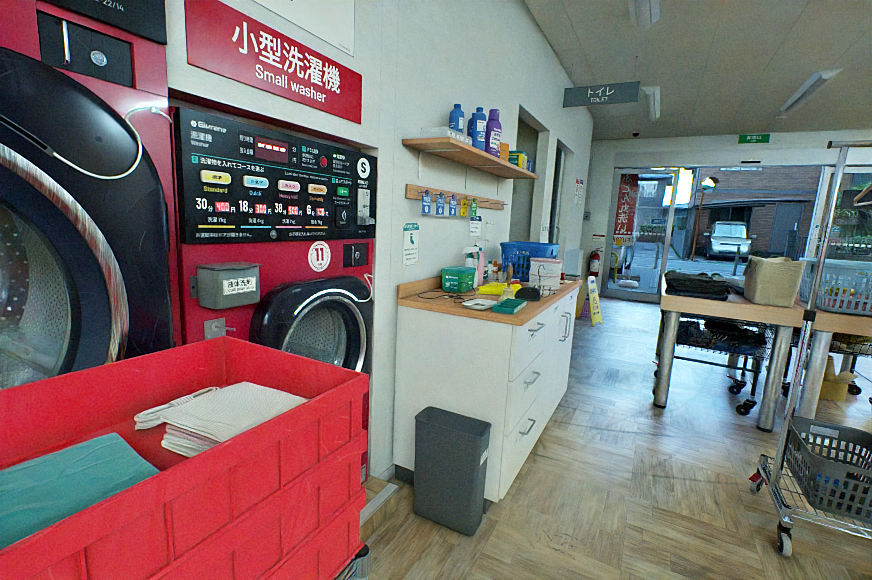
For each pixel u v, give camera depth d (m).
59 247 0.693
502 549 1.525
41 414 0.597
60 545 0.333
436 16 1.773
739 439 2.430
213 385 0.833
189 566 0.437
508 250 2.421
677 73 3.770
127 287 0.761
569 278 2.597
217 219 0.968
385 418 1.812
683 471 2.078
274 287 1.139
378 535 1.562
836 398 3.084
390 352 1.781
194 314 0.960
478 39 2.157
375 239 1.594
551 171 3.846
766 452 2.300
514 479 1.944
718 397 3.034
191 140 0.893
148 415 0.669
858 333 2.237
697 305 2.581
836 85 3.865
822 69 3.515
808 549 1.601
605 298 6.991
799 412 2.453
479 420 1.621
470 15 2.046
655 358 3.876
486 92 2.330
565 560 1.490
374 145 1.511
